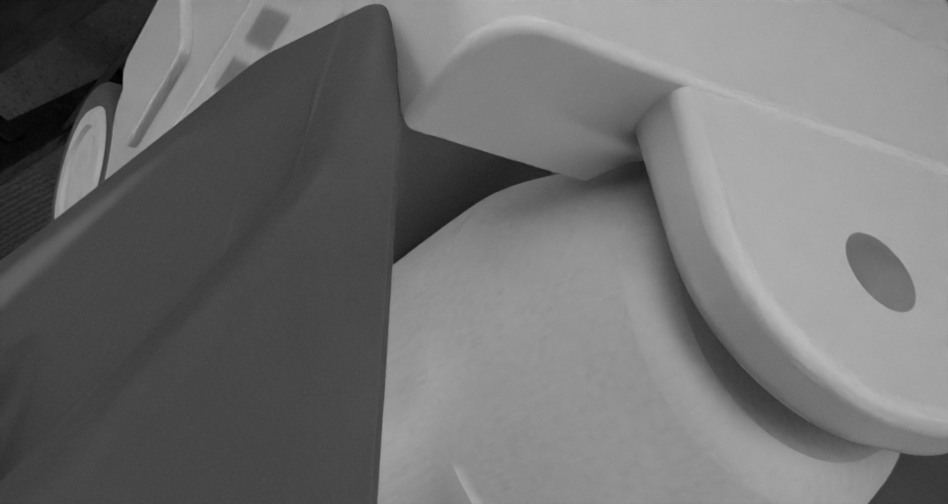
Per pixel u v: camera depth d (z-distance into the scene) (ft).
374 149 0.246
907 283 0.292
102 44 4.136
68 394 0.224
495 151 0.293
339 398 0.185
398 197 0.415
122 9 4.046
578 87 0.278
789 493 0.285
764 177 0.280
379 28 0.288
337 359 0.189
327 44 0.292
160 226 0.258
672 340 0.280
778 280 0.261
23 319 0.256
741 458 0.279
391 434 0.324
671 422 0.279
